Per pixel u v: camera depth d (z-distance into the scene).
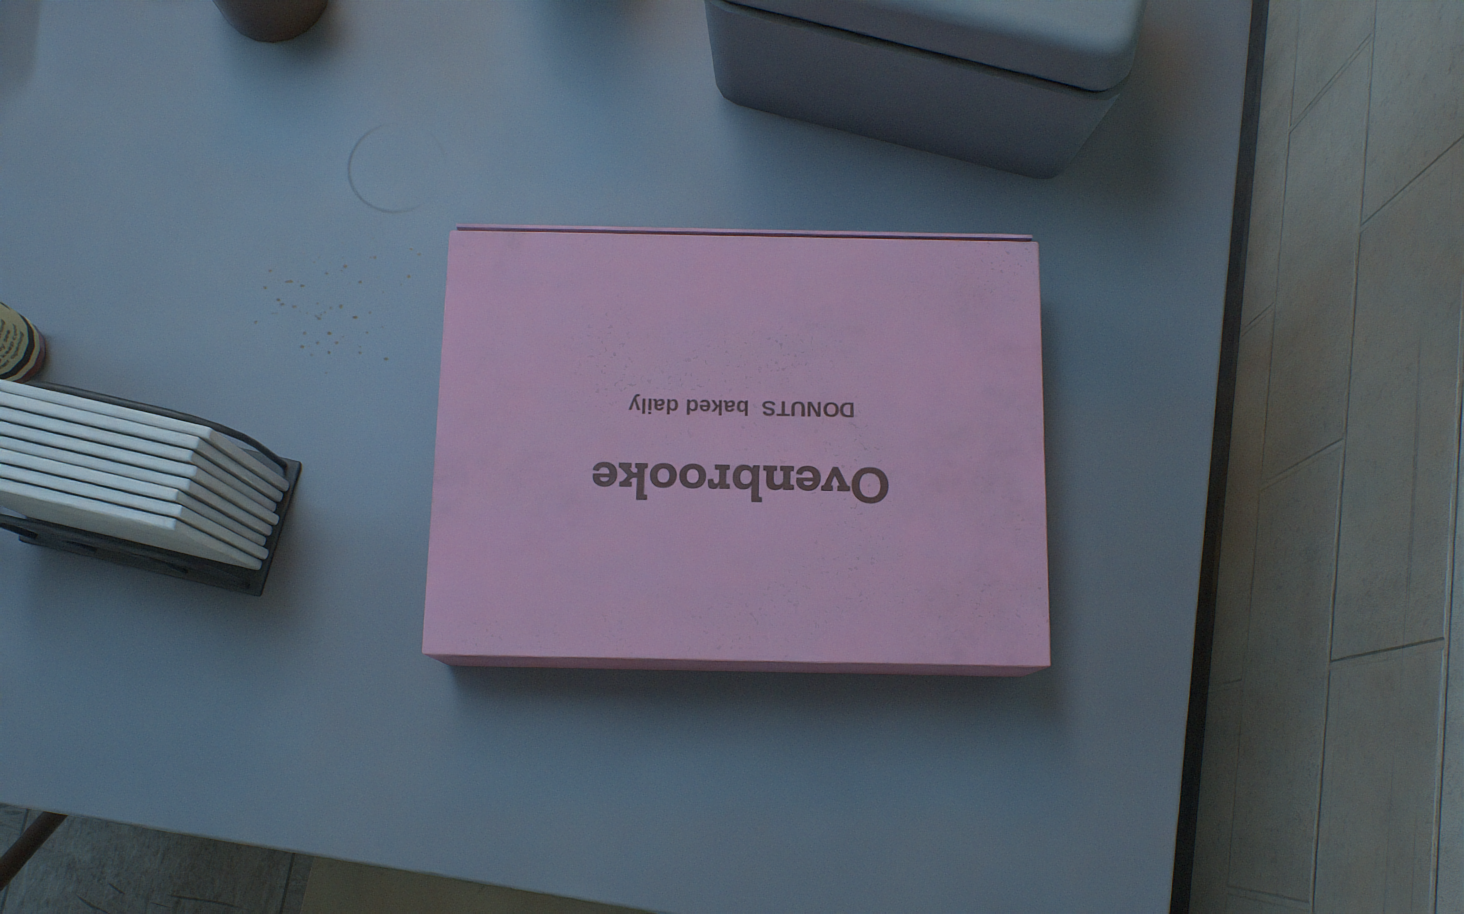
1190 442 0.907
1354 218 1.309
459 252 0.854
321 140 0.949
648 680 0.873
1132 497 0.899
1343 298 1.305
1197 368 0.917
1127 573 0.889
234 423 0.907
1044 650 0.804
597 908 1.118
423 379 0.914
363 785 0.859
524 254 0.854
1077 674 0.875
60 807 0.856
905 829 0.855
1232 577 1.489
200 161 0.946
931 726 0.868
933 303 0.848
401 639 0.878
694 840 0.853
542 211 0.939
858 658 0.803
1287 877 1.224
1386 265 1.220
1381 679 1.104
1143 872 0.850
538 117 0.953
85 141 0.948
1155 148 0.950
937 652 0.804
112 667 0.874
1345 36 1.408
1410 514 1.100
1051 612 0.883
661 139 0.950
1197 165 0.948
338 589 0.885
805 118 0.949
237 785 0.859
